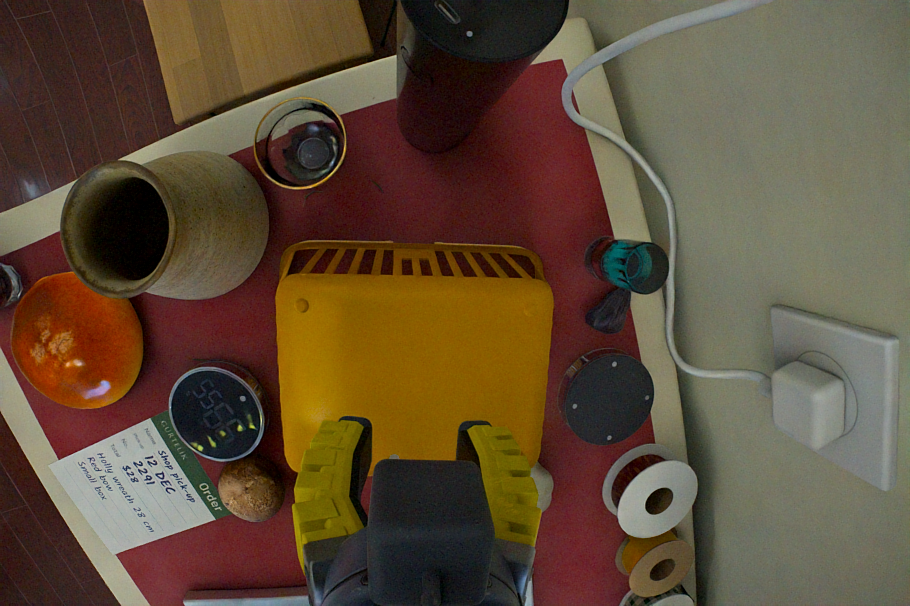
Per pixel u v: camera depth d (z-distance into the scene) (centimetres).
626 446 35.9
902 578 18.7
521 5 11.7
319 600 10.9
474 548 7.9
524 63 12.8
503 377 24.6
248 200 24.8
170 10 48.8
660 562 37.4
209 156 24.0
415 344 23.7
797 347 22.1
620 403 32.8
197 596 32.5
